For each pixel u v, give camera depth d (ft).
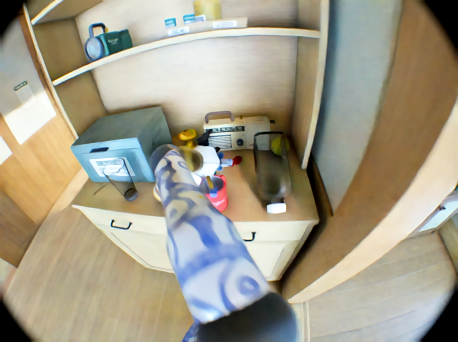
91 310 3.146
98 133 2.103
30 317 2.473
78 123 2.190
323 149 1.858
